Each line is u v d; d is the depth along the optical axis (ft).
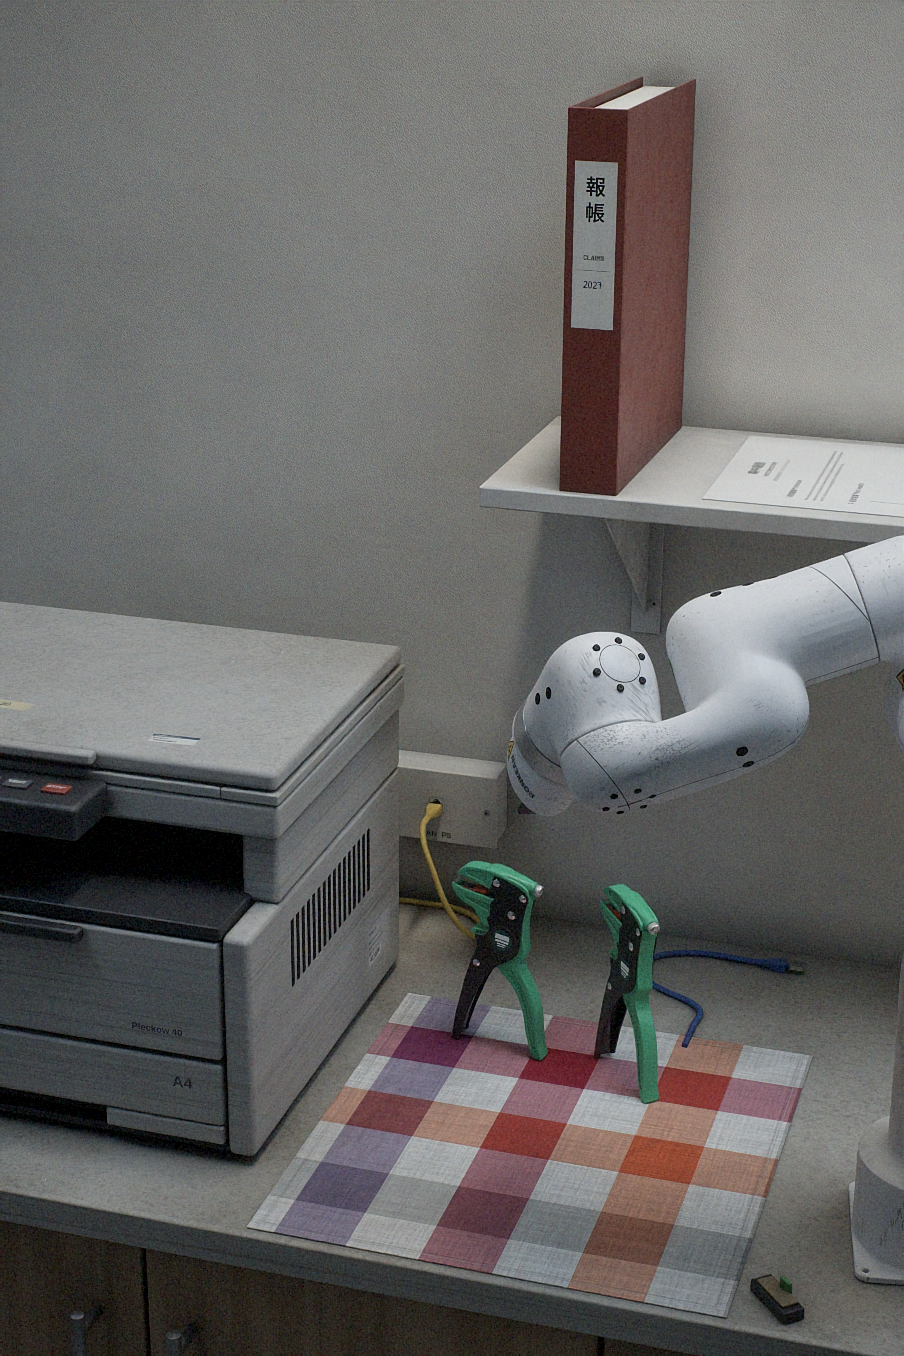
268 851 6.019
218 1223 5.874
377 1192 6.003
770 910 7.267
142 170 7.055
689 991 7.045
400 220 6.864
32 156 7.148
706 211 6.584
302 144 6.875
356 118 6.798
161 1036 6.050
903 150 6.365
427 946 7.312
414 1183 6.043
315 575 7.345
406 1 6.637
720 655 5.115
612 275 5.907
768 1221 5.899
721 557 6.921
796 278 6.572
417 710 7.400
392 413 7.080
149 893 6.077
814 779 7.073
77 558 7.584
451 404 7.012
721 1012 6.923
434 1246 5.779
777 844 7.183
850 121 6.381
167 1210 5.927
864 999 7.005
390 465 7.140
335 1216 5.899
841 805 7.075
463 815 7.307
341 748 6.360
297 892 6.192
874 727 6.958
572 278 5.943
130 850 6.326
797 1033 6.807
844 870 7.145
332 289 7.001
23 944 6.082
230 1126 6.094
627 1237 5.821
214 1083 6.050
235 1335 6.036
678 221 6.429
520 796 5.524
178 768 5.984
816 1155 6.190
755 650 5.109
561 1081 6.533
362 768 6.611
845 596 5.111
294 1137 6.257
